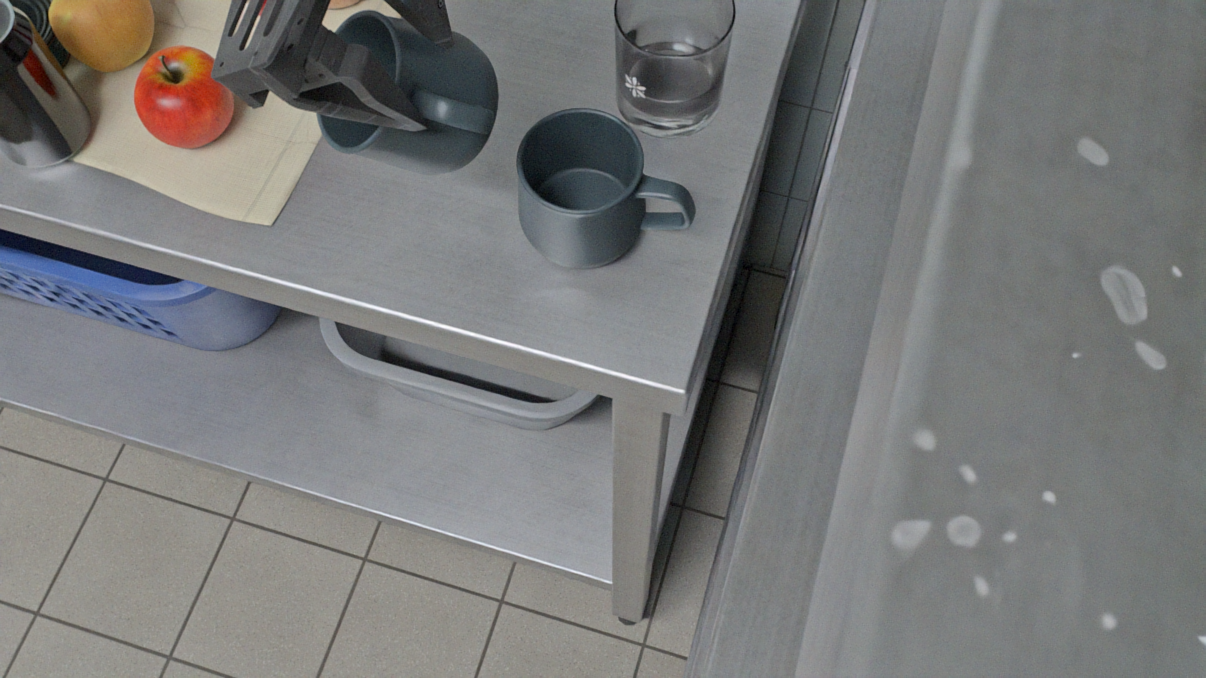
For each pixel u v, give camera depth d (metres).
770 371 1.029
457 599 1.566
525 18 0.877
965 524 0.102
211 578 1.584
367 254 0.788
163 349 1.517
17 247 1.585
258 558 1.596
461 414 1.469
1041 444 0.106
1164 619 0.098
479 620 1.553
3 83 0.738
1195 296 0.112
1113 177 0.118
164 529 1.616
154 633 1.553
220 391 1.489
